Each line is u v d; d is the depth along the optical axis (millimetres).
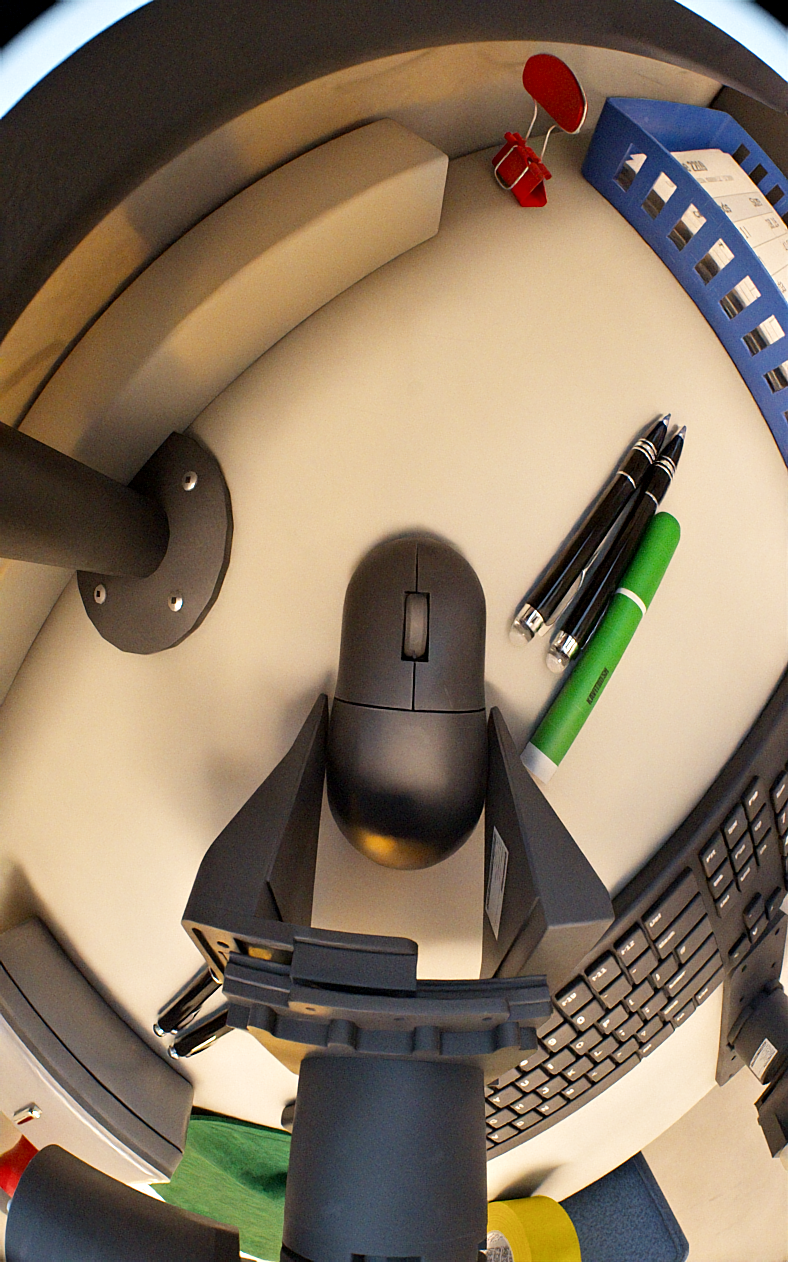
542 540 170
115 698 164
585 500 170
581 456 168
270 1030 71
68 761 164
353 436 163
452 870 176
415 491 166
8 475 61
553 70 76
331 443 163
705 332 168
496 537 169
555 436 167
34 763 163
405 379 163
